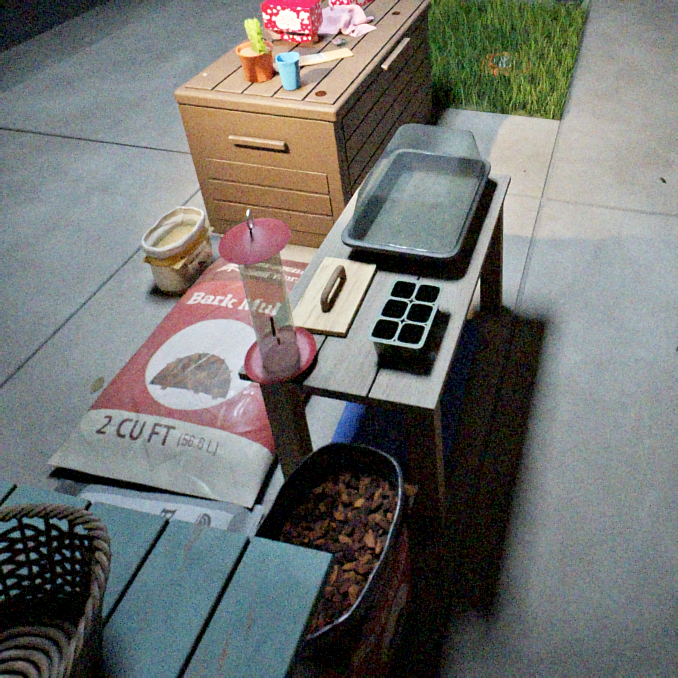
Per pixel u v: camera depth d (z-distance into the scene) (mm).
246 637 623
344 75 2006
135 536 699
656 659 1195
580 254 2126
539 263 2085
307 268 1420
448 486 1462
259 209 2081
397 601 1140
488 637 1219
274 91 1909
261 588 659
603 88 3134
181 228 2007
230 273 1856
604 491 1459
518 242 2170
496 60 3284
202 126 1964
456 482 1470
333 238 1505
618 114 2921
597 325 1871
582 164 2573
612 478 1485
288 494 1130
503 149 2655
